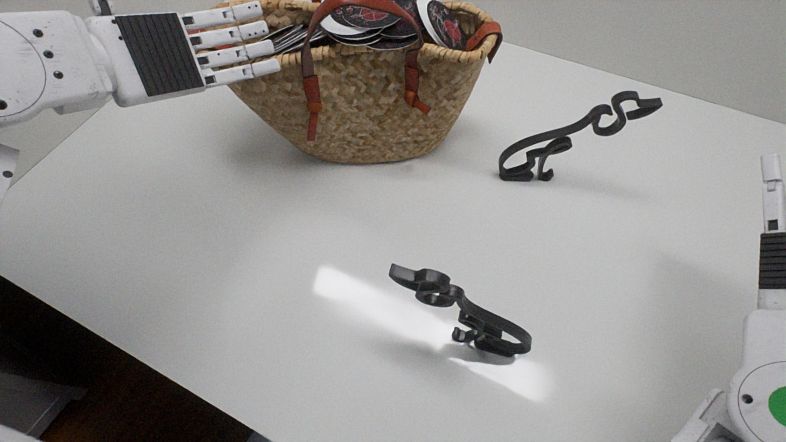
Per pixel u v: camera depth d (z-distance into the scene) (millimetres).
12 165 311
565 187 648
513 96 748
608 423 482
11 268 590
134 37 381
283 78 519
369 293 565
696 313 546
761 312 327
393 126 606
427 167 671
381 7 400
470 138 700
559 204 633
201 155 688
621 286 566
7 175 307
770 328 312
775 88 670
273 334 539
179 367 519
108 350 1223
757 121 711
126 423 1125
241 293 567
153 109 742
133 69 383
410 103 552
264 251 599
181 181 662
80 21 324
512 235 607
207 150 694
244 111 737
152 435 1110
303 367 518
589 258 587
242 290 569
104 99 364
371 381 508
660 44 696
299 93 539
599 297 558
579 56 777
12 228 623
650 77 748
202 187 656
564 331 536
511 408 492
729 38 644
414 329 540
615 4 678
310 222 622
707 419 330
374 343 531
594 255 589
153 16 391
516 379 508
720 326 537
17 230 621
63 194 652
